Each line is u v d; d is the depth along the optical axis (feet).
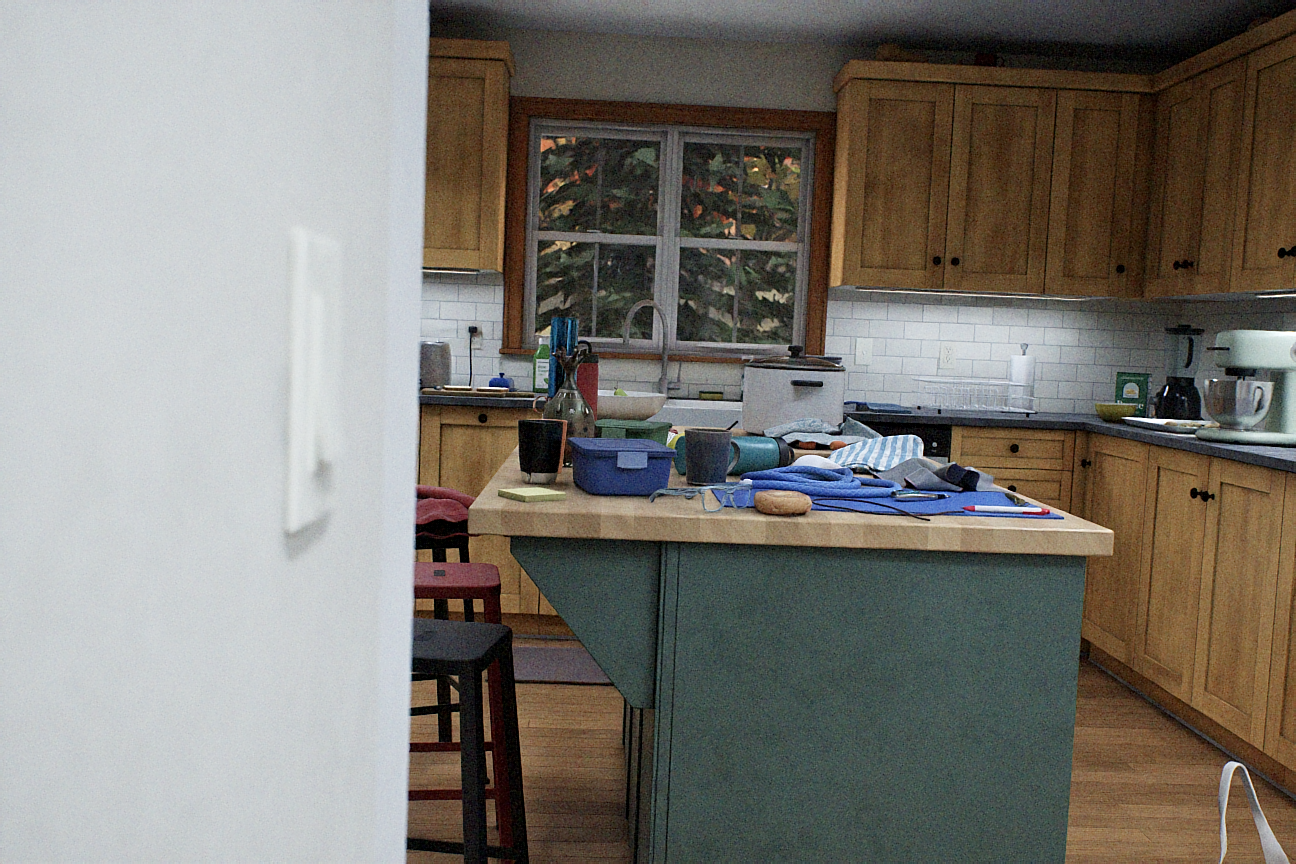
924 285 16.296
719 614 6.097
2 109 0.793
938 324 17.413
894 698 6.166
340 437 1.675
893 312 17.375
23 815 0.862
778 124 17.083
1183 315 17.465
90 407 0.948
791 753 6.168
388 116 2.156
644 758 7.536
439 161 15.950
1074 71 16.078
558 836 9.605
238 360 1.327
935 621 6.142
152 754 1.112
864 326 17.375
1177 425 14.548
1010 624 6.158
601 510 6.019
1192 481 12.863
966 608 6.143
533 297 17.379
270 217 1.431
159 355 1.091
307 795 1.736
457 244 16.044
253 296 1.374
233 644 1.350
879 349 17.410
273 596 1.510
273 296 1.457
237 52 1.281
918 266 16.298
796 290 17.514
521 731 12.073
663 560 6.064
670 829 6.176
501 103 15.895
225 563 1.309
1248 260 13.716
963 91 16.110
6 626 0.826
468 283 17.115
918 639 6.146
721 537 6.000
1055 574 6.146
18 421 0.832
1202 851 9.845
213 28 1.202
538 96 16.972
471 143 15.947
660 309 16.912
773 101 17.101
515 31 16.890
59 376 0.892
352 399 1.941
